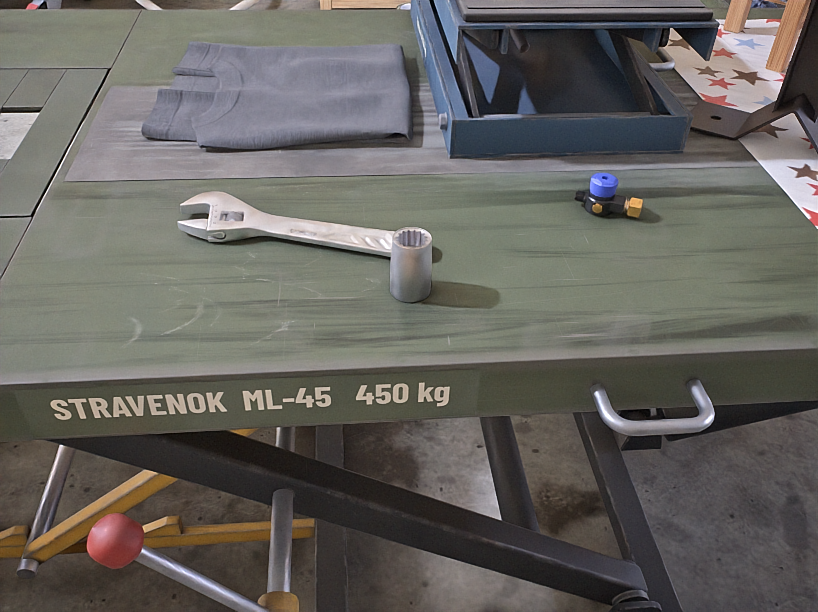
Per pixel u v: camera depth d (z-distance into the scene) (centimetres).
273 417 52.2
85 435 51.7
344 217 64.0
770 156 74.1
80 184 66.8
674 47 96.1
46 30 94.5
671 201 67.5
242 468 68.0
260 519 105.1
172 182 67.5
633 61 78.4
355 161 71.3
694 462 115.0
